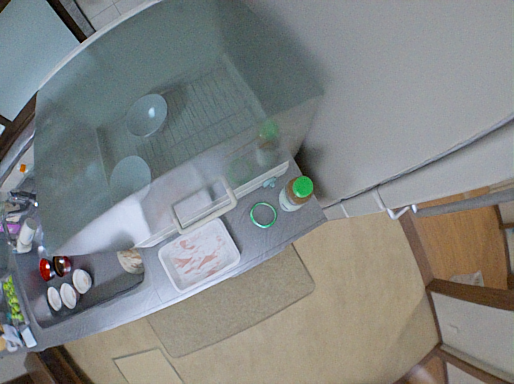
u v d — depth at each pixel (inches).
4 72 9.06
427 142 8.85
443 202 55.33
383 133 12.06
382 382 44.70
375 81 10.34
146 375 46.27
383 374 45.39
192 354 48.38
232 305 51.02
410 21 5.87
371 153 14.33
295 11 12.67
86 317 19.66
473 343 28.44
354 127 14.79
